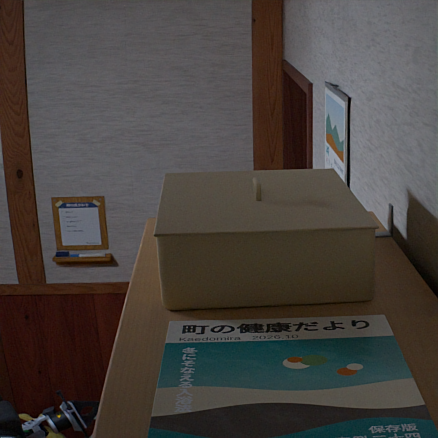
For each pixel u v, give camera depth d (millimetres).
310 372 703
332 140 1781
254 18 3013
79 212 3077
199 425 602
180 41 2994
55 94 2953
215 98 3074
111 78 2980
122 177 3083
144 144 3067
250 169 3170
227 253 842
